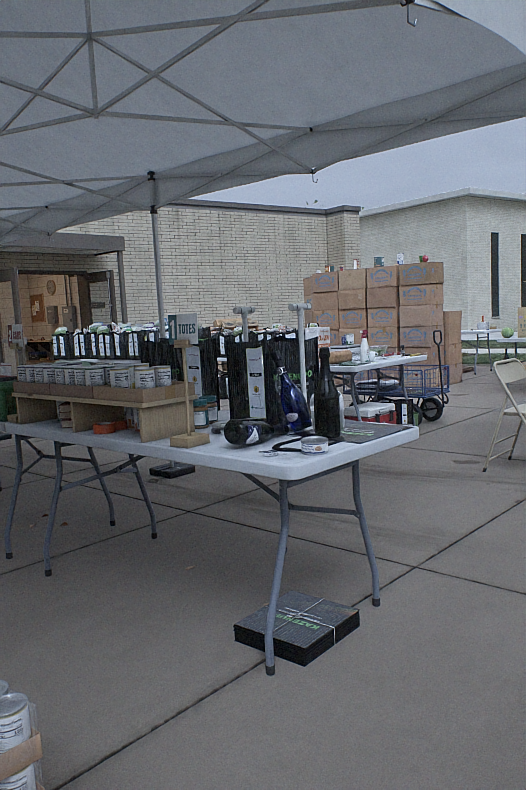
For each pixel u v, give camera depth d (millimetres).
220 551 3369
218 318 14212
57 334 9087
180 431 2570
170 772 1740
